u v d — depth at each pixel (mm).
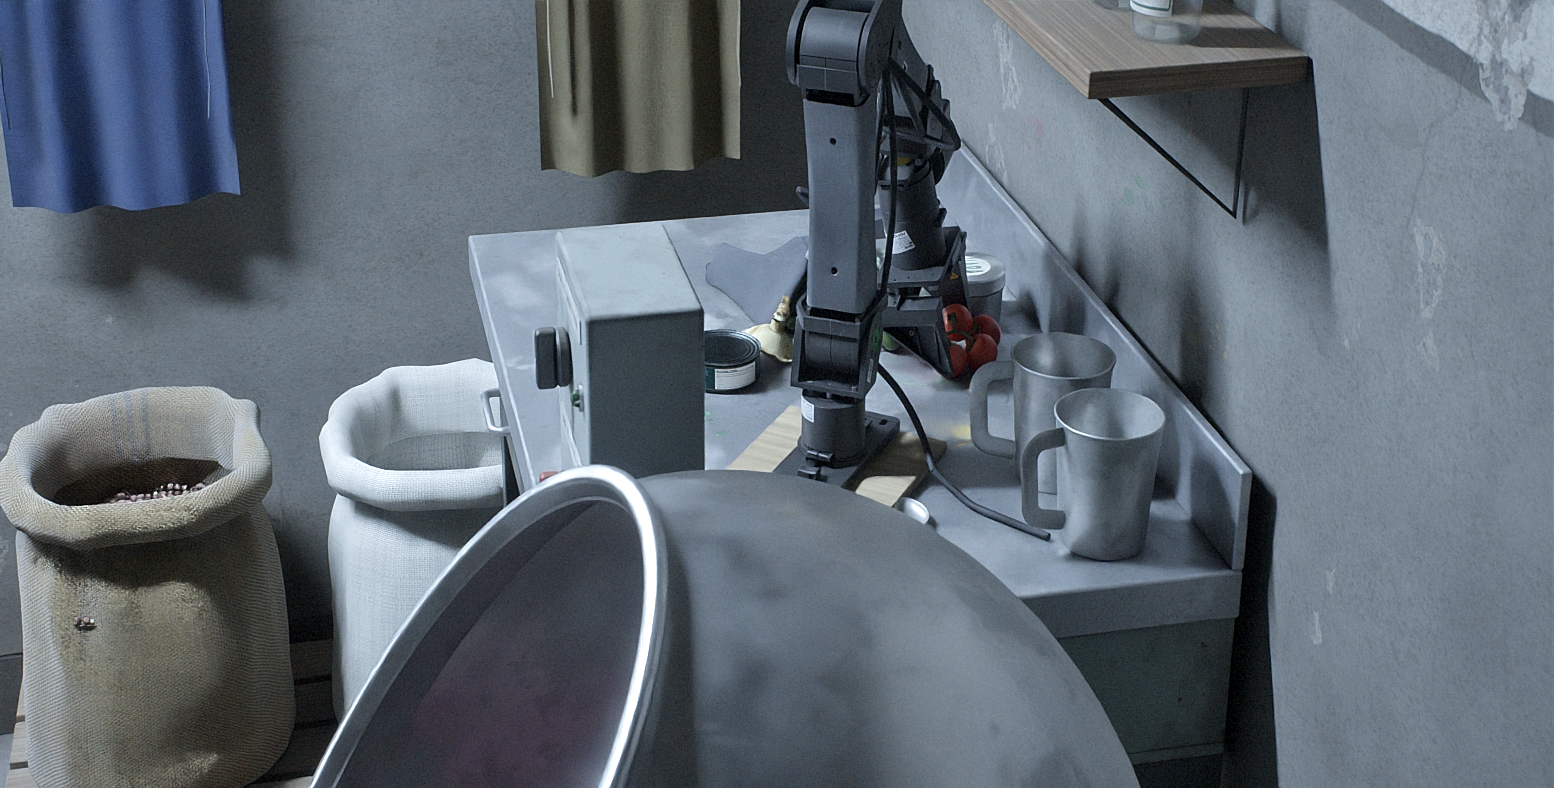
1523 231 1568
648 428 1622
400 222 3233
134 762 2964
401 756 1523
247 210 3175
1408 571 1766
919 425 2164
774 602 1214
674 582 1225
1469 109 1626
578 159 3191
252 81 3111
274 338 3252
